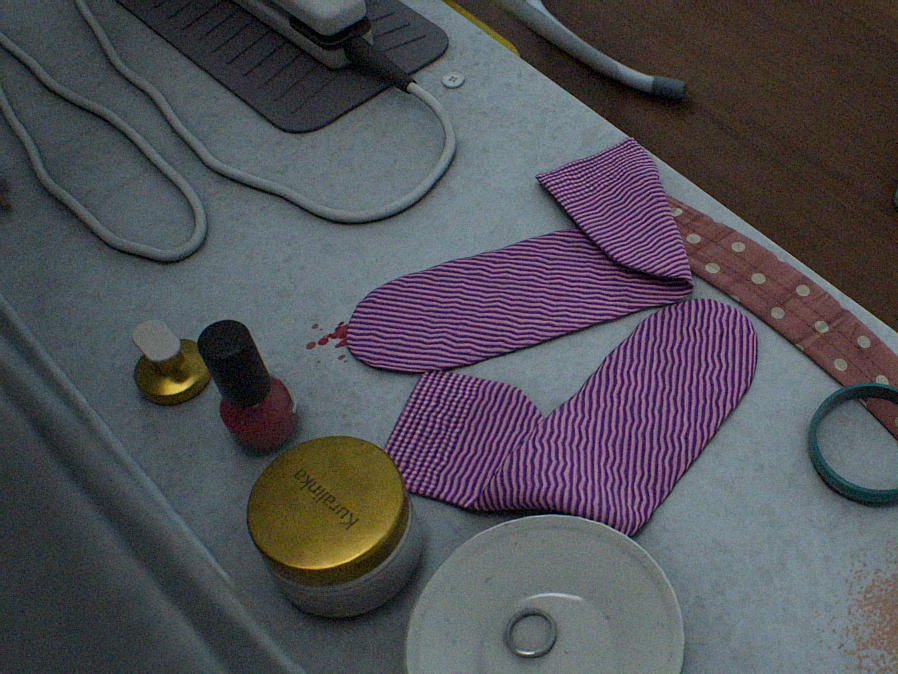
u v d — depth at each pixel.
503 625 0.447
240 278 0.552
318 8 0.613
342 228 0.576
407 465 0.490
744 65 1.877
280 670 0.280
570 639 0.445
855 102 1.836
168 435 0.495
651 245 0.565
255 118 0.623
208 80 0.640
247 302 0.543
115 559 0.140
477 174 0.605
